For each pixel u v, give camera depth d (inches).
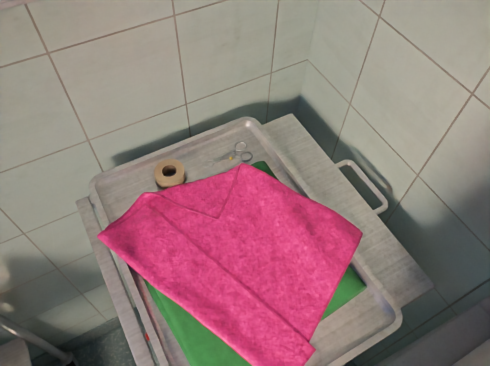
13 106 24.82
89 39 23.99
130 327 24.46
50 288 42.89
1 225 32.10
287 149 32.36
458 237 27.56
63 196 33.13
